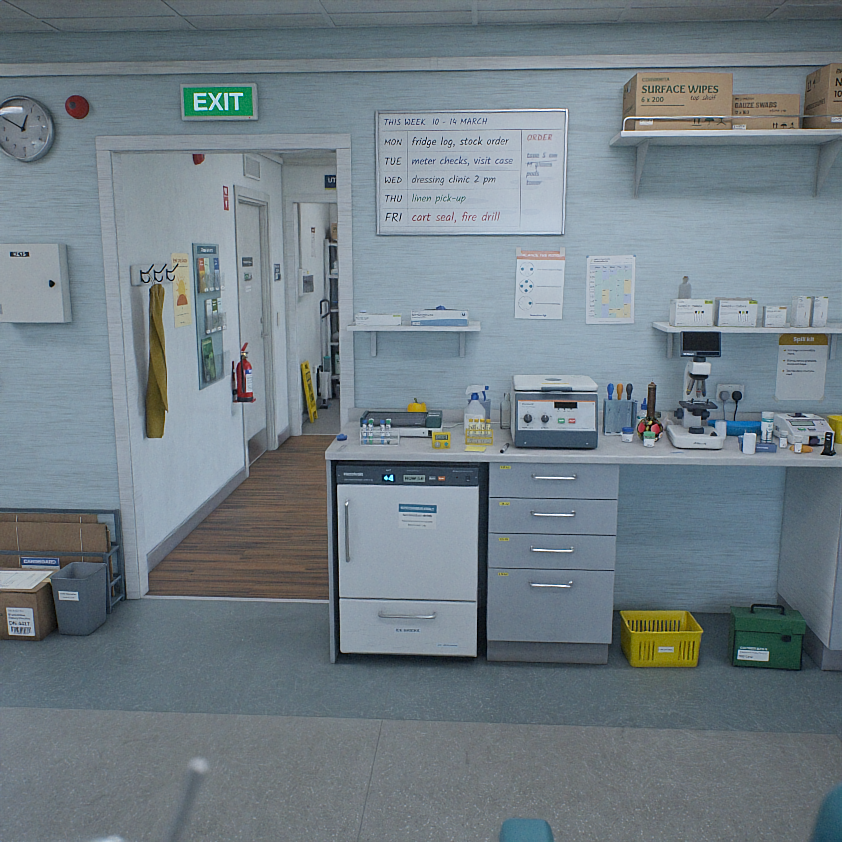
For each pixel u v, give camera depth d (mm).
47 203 3935
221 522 5485
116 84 3816
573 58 3652
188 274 5218
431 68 3694
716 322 3632
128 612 4108
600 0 3339
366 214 3855
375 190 3832
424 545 3461
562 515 3373
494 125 3744
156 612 4108
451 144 3770
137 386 4457
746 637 3535
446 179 3799
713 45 3632
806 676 3485
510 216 3812
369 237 3873
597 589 3460
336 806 2665
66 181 3911
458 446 3491
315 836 2528
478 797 2709
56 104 3849
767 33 3610
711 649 3723
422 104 3751
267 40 3741
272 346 7351
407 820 2599
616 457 3333
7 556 4168
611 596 3462
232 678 3469
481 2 3363
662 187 3753
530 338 3913
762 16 3564
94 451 4147
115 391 4071
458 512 3426
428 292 3903
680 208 3765
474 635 3521
